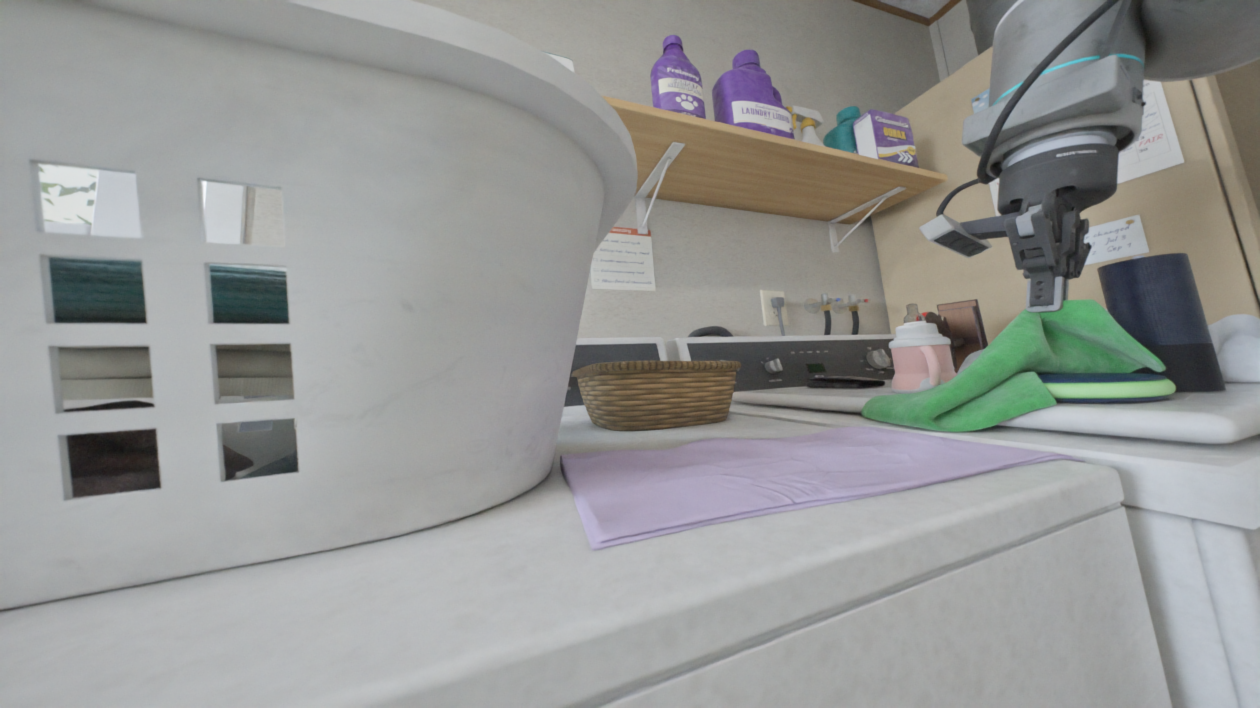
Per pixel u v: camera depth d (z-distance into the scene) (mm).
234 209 618
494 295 162
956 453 227
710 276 945
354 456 140
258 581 120
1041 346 314
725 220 989
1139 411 238
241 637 93
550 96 154
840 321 1084
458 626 93
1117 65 277
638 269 873
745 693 102
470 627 92
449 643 87
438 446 154
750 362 781
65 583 114
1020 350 311
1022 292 837
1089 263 739
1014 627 145
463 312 155
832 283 1095
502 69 140
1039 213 303
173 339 120
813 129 899
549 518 161
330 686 76
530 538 142
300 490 134
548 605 99
